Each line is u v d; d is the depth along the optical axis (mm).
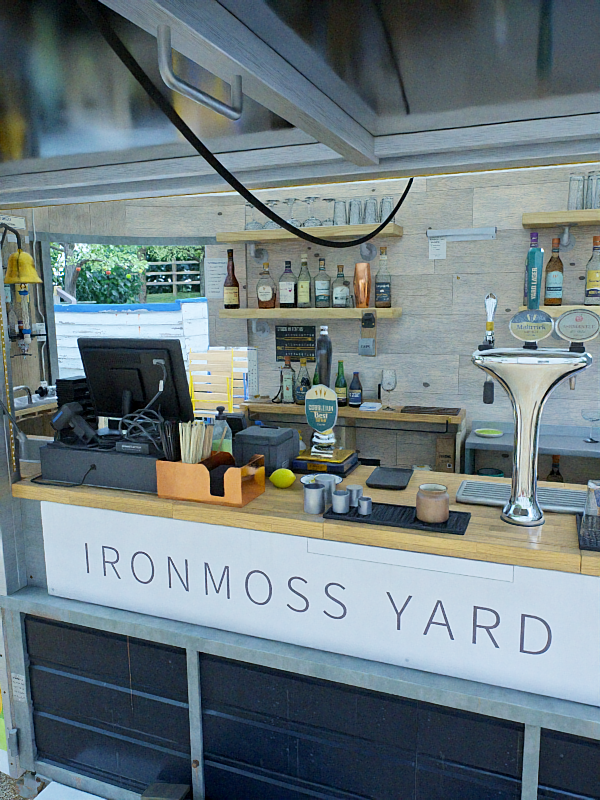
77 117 985
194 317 5605
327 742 1565
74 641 1823
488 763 1413
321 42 703
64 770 1919
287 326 3256
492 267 2854
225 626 1599
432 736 1453
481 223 2842
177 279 24684
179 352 1784
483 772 1424
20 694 1920
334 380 3217
